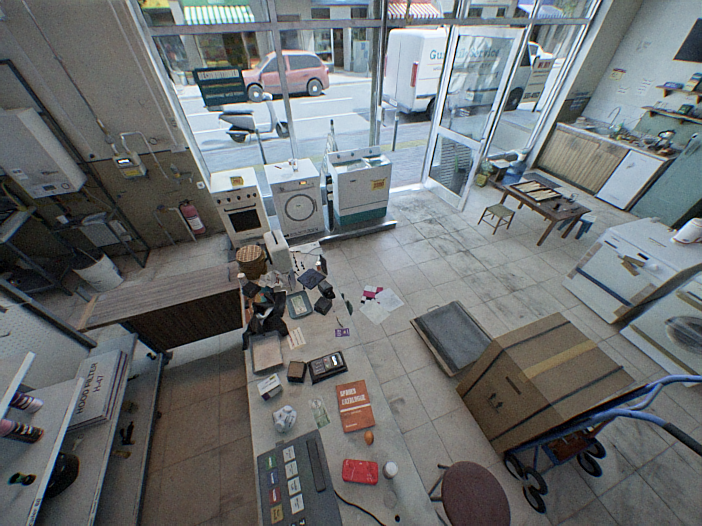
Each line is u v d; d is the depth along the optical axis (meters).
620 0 3.418
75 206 2.888
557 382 1.347
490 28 2.760
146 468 1.727
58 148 2.402
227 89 2.810
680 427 1.909
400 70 7.253
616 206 4.131
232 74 2.737
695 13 3.138
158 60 2.445
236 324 2.404
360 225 3.672
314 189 3.051
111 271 2.947
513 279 3.026
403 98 7.495
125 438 1.771
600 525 1.548
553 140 4.675
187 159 2.970
